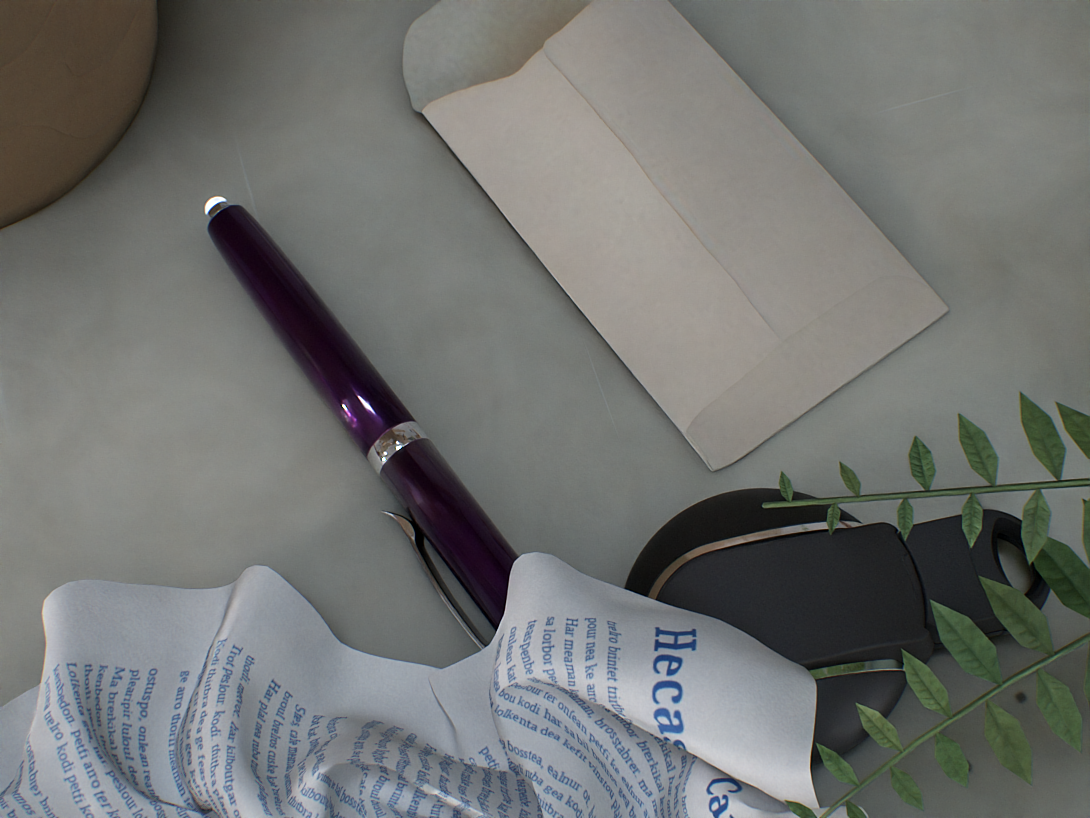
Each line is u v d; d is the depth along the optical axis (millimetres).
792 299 452
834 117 476
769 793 377
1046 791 413
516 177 464
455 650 426
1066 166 470
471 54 481
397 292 460
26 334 457
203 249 465
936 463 441
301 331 443
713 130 465
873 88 479
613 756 404
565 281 456
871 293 454
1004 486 262
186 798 411
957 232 463
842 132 474
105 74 451
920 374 450
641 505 438
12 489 442
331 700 419
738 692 380
